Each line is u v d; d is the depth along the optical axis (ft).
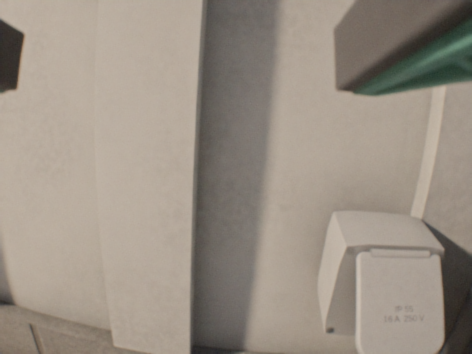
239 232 1.003
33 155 0.999
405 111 0.865
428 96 0.847
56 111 0.953
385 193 0.933
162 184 0.906
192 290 1.038
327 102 0.881
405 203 0.935
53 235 1.071
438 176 0.832
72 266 1.098
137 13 0.790
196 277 1.059
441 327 0.598
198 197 0.985
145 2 0.781
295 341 1.101
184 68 0.820
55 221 1.055
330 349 1.102
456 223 0.862
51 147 0.985
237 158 0.944
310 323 1.075
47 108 0.953
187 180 0.896
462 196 0.839
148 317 1.035
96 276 1.098
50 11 0.871
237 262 1.031
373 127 0.887
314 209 0.964
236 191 0.970
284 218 0.979
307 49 0.849
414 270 0.669
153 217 0.934
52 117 0.959
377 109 0.872
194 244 1.009
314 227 0.979
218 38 0.862
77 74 0.917
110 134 0.881
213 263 1.039
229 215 0.991
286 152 0.928
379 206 0.945
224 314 1.091
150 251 0.965
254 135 0.923
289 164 0.936
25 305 1.185
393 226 0.796
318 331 1.082
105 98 0.856
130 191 0.920
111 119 0.870
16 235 1.091
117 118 0.868
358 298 0.650
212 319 1.101
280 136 0.917
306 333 1.088
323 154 0.920
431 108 0.849
